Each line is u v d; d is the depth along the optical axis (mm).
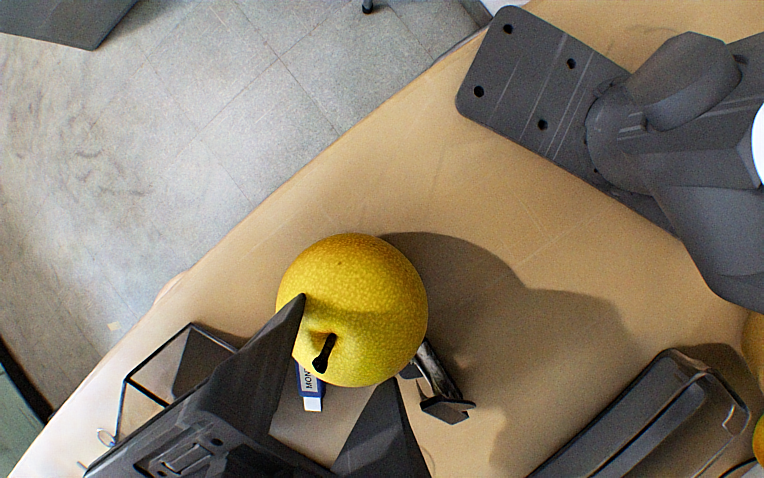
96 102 919
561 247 223
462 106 197
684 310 231
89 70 895
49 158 962
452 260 228
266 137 936
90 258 1036
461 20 854
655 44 192
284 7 856
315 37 874
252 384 98
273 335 123
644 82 111
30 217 1013
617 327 235
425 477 142
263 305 239
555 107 195
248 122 928
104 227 1009
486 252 226
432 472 267
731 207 82
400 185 218
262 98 913
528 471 265
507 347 240
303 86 904
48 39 681
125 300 1063
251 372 101
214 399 84
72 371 1155
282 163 950
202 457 86
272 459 88
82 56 884
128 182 973
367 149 214
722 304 229
